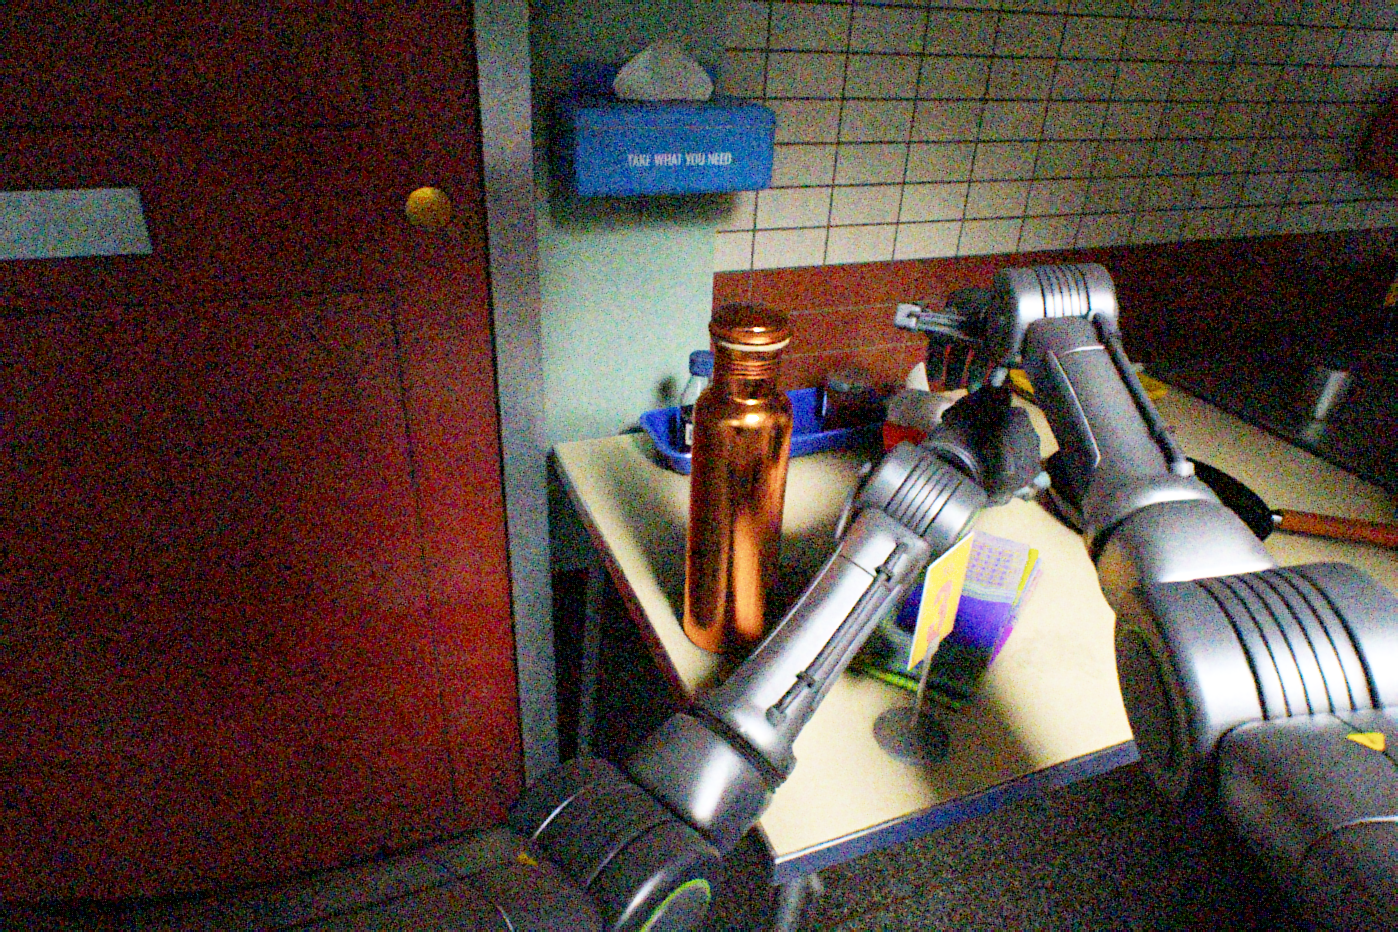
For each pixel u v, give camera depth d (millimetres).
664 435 1054
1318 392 1197
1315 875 295
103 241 790
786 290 1120
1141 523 461
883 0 992
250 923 318
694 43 939
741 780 508
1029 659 745
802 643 560
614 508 927
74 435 857
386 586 1059
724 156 888
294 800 1156
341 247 873
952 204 1150
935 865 1387
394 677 1124
